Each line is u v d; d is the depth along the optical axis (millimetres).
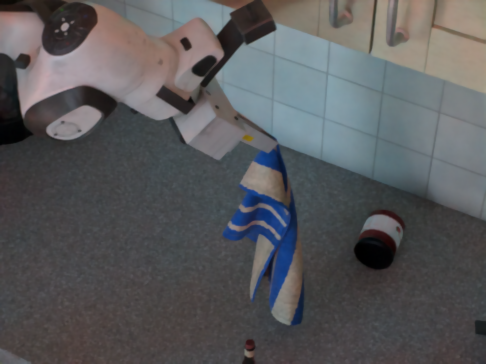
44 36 1317
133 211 2014
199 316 1854
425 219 2006
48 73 1327
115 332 1831
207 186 2057
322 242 1967
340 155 2074
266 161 1588
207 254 1946
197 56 1379
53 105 1343
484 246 1963
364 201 2035
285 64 1999
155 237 1972
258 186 1593
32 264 1928
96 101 1345
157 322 1845
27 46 1391
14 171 2080
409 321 1850
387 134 1986
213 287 1896
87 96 1336
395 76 1895
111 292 1887
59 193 2043
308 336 1828
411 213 2015
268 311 1862
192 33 1401
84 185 2057
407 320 1852
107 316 1853
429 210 2021
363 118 1989
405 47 1410
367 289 1896
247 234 1687
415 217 2009
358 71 1928
